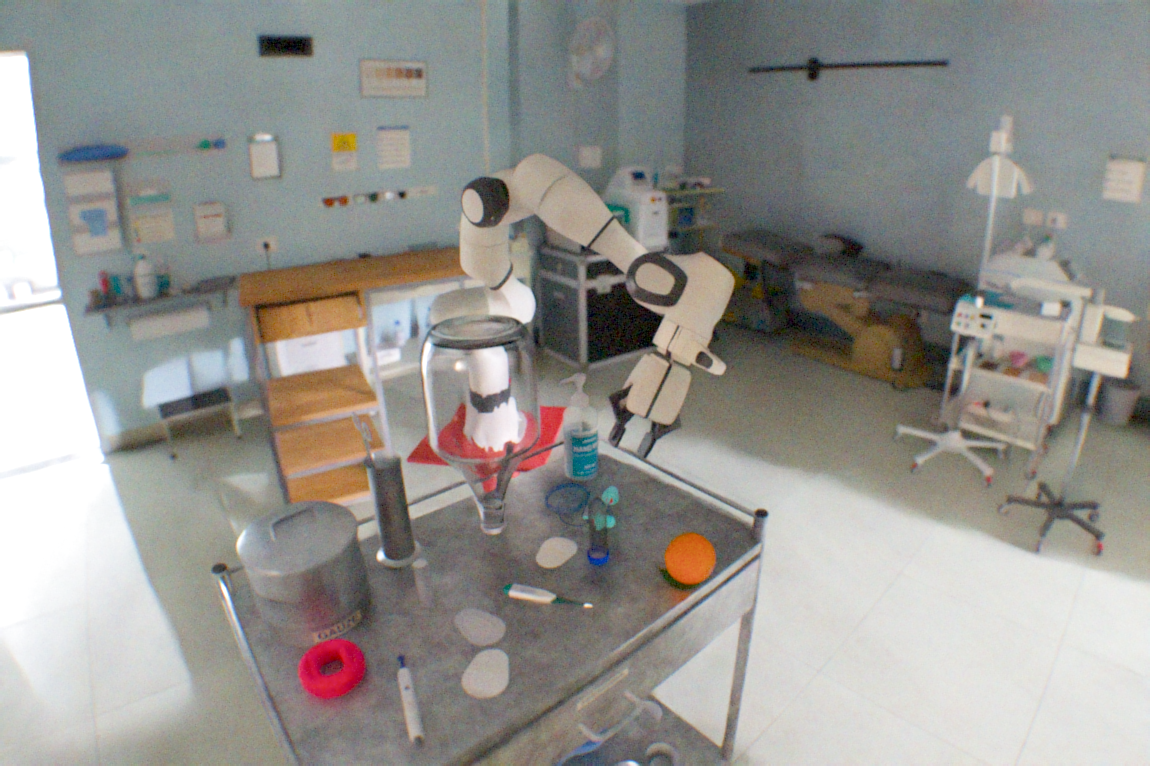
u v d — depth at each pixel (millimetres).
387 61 3349
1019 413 2949
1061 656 1521
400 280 2303
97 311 2385
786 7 4288
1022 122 3270
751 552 929
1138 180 2842
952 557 2047
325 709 610
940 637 1675
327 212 3309
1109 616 1641
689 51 5052
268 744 1293
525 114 3941
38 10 2068
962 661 1569
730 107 4869
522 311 1430
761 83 4603
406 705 613
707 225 4974
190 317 2776
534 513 1030
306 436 2480
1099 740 1217
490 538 957
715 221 5228
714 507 1114
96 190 2388
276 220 3112
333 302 2171
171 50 2539
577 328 3886
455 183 3855
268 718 585
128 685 1384
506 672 686
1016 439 2533
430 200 3757
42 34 2108
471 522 998
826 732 1389
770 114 4606
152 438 2814
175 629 1630
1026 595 1803
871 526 2275
